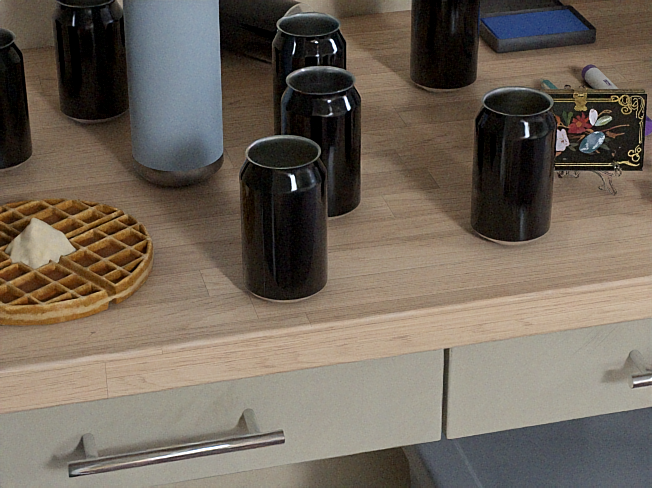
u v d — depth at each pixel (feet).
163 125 4.581
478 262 4.327
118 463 4.114
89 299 4.076
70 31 4.901
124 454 4.130
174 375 4.024
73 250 4.277
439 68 5.191
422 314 4.127
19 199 4.643
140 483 4.338
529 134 4.220
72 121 5.090
